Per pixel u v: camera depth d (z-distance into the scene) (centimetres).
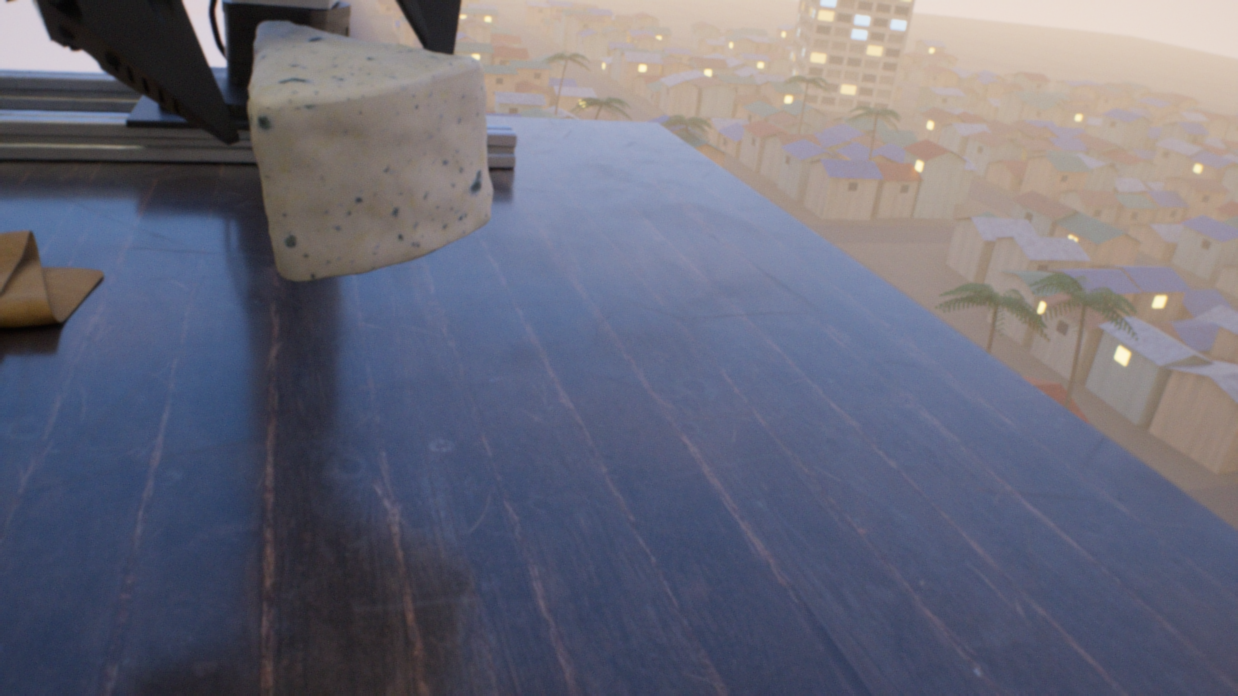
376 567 31.3
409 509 34.4
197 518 32.5
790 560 34.1
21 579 28.8
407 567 31.5
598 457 39.0
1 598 28.0
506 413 41.5
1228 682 30.4
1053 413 47.4
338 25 76.9
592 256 61.2
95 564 29.8
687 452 40.2
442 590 30.6
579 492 36.6
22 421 36.7
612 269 59.4
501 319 50.6
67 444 35.7
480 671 27.6
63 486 33.3
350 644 28.0
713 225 70.2
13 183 62.4
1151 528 38.5
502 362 46.0
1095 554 36.4
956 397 47.9
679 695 27.6
